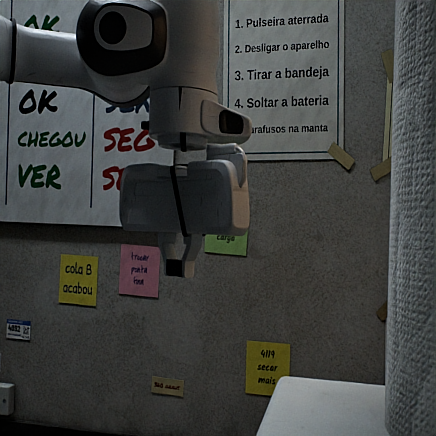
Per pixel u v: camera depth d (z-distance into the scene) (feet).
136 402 3.334
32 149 3.486
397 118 0.710
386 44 3.075
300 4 3.174
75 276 3.429
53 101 3.462
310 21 3.160
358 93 3.101
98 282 3.399
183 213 2.262
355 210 3.092
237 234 2.151
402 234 0.681
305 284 3.141
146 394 3.322
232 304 3.225
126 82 2.287
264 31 3.214
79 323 3.420
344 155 3.106
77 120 3.426
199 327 3.263
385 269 3.053
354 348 3.079
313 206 3.140
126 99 2.553
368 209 3.078
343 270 3.099
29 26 3.507
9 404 3.443
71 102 3.437
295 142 3.165
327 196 3.125
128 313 3.355
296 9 3.178
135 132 3.346
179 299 3.291
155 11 2.190
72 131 3.432
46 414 3.453
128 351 3.351
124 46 2.166
